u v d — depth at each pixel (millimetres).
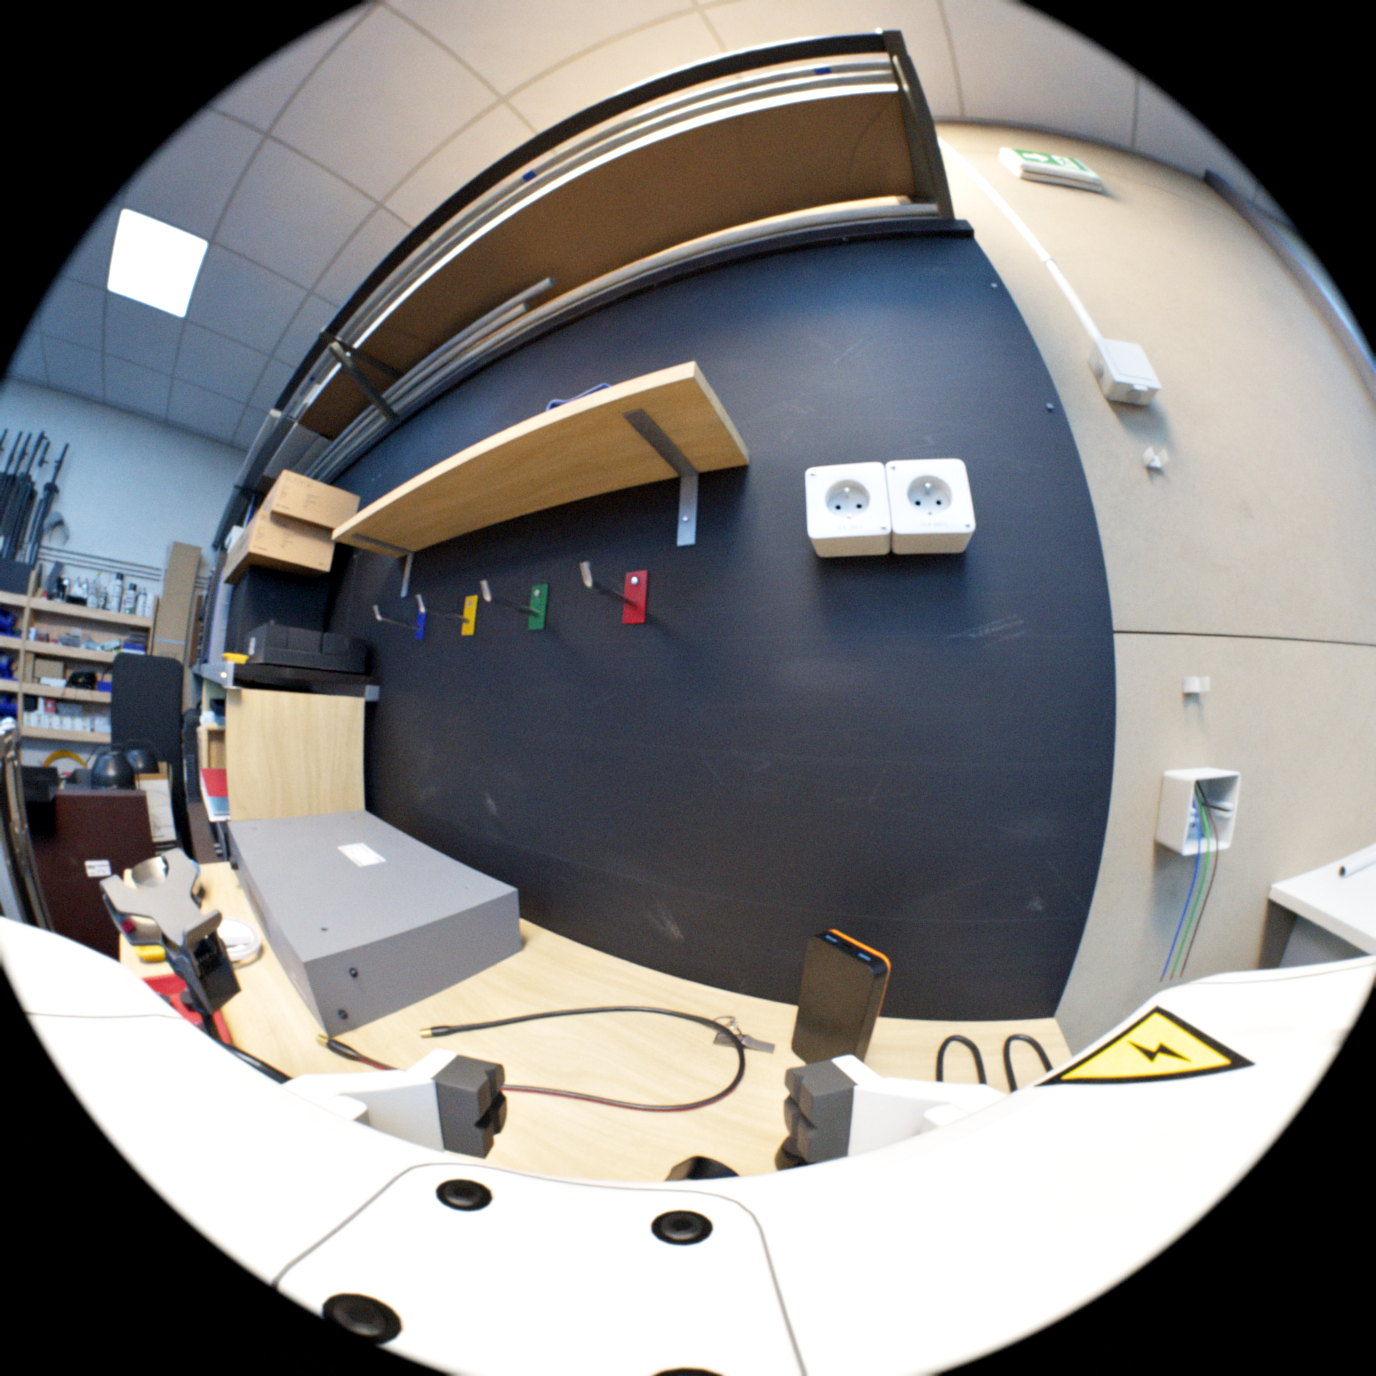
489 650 567
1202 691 252
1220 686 246
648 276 520
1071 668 286
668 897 422
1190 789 225
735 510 432
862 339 385
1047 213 306
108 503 823
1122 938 267
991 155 329
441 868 449
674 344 493
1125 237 233
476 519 574
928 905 317
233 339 862
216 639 814
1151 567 299
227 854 414
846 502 353
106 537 865
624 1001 355
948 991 293
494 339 669
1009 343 311
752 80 198
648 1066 262
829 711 376
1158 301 238
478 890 411
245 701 458
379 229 719
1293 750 168
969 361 333
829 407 398
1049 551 300
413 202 662
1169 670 285
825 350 404
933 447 350
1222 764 236
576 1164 149
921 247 352
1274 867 157
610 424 363
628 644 470
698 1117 205
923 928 315
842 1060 62
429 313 645
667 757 438
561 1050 269
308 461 1138
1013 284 361
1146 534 301
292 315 932
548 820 497
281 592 749
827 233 397
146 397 778
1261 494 197
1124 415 305
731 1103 220
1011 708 308
